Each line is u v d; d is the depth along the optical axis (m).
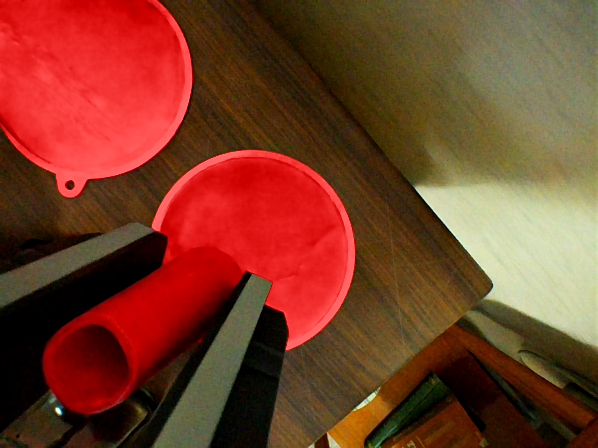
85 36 0.101
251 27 0.142
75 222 0.141
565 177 0.155
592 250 0.175
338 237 0.128
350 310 0.141
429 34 0.164
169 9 0.142
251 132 0.142
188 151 0.141
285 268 0.087
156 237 0.052
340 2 0.209
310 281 0.103
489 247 0.283
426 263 0.142
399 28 0.180
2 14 0.084
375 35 0.203
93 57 0.105
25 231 0.141
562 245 0.194
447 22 0.149
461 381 0.515
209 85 0.142
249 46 0.142
